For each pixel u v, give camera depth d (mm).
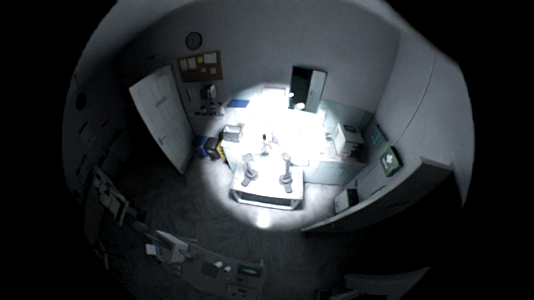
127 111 1911
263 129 2082
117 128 2015
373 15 572
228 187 2248
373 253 1152
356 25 794
